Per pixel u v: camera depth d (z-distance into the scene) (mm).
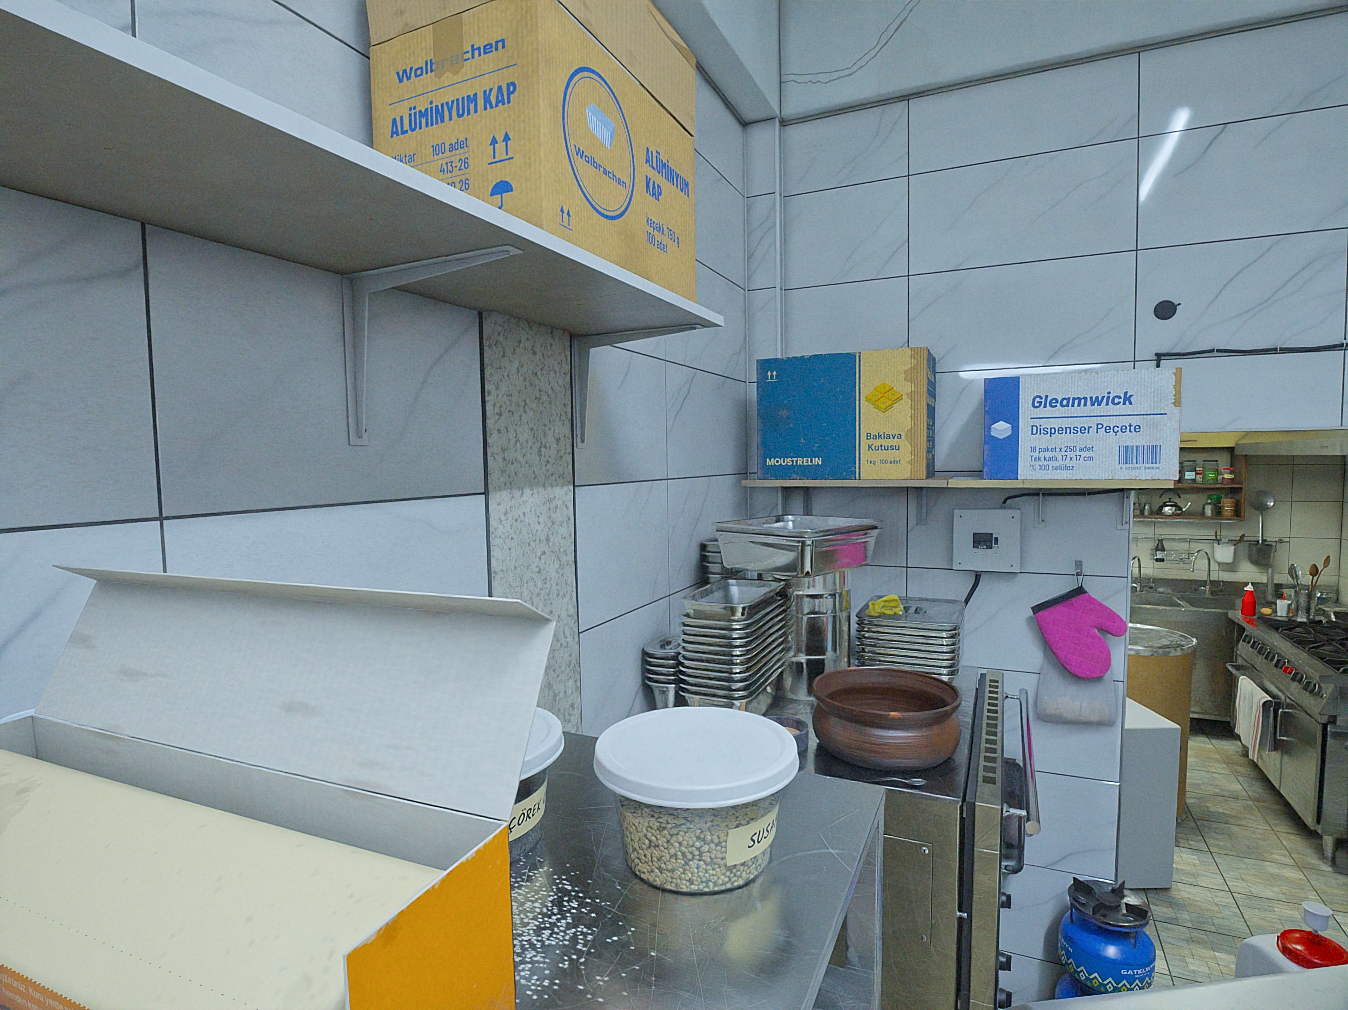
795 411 2016
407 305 1007
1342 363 1721
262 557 815
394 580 995
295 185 609
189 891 303
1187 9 1758
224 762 393
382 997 250
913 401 1878
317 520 880
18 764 409
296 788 372
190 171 573
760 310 2297
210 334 755
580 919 396
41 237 616
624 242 980
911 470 1893
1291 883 2954
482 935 304
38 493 619
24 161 542
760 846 428
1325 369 1736
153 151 534
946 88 2046
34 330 613
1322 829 3049
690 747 455
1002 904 1746
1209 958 2529
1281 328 1768
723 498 2156
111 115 476
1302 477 4682
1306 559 4705
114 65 416
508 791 328
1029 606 2068
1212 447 4883
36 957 292
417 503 1032
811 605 1776
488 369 1161
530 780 479
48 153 530
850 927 544
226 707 410
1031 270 2001
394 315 986
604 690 1529
